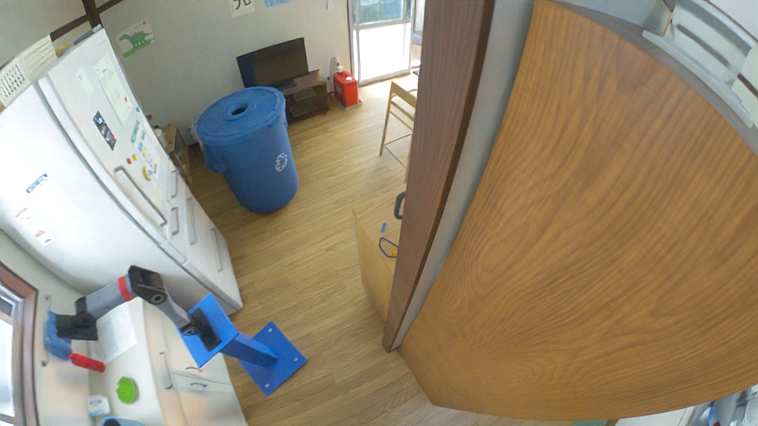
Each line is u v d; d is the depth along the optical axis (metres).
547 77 0.208
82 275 0.786
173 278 1.141
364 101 3.332
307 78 2.902
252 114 1.733
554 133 0.227
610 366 0.210
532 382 0.379
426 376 1.143
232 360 1.482
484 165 0.366
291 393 1.372
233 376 1.412
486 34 0.195
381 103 3.294
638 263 0.169
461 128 0.270
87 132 0.556
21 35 0.476
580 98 0.185
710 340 0.083
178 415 0.700
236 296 1.631
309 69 3.035
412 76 3.778
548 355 0.325
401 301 0.742
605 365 0.218
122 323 0.810
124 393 0.604
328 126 3.012
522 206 0.306
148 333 0.826
